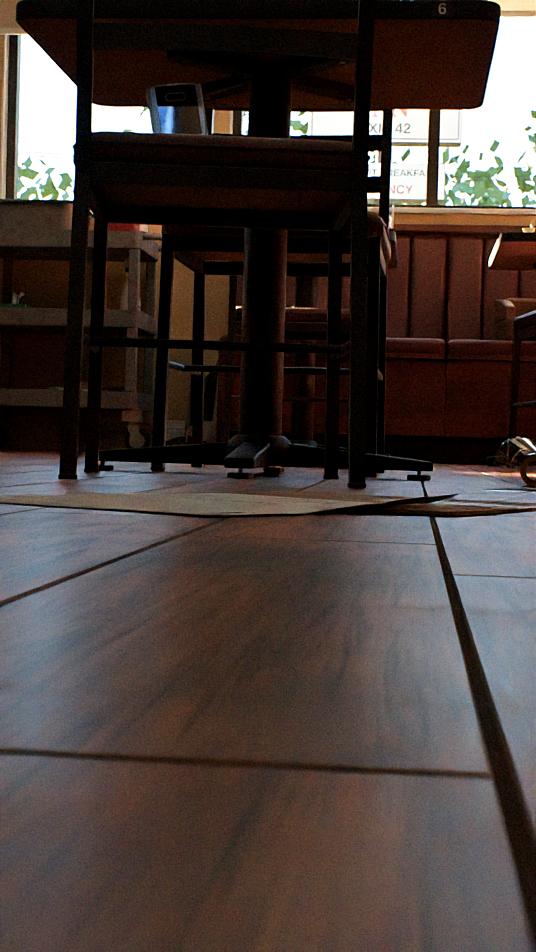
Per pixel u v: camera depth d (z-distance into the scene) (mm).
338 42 2004
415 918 176
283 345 2204
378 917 176
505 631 458
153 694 325
